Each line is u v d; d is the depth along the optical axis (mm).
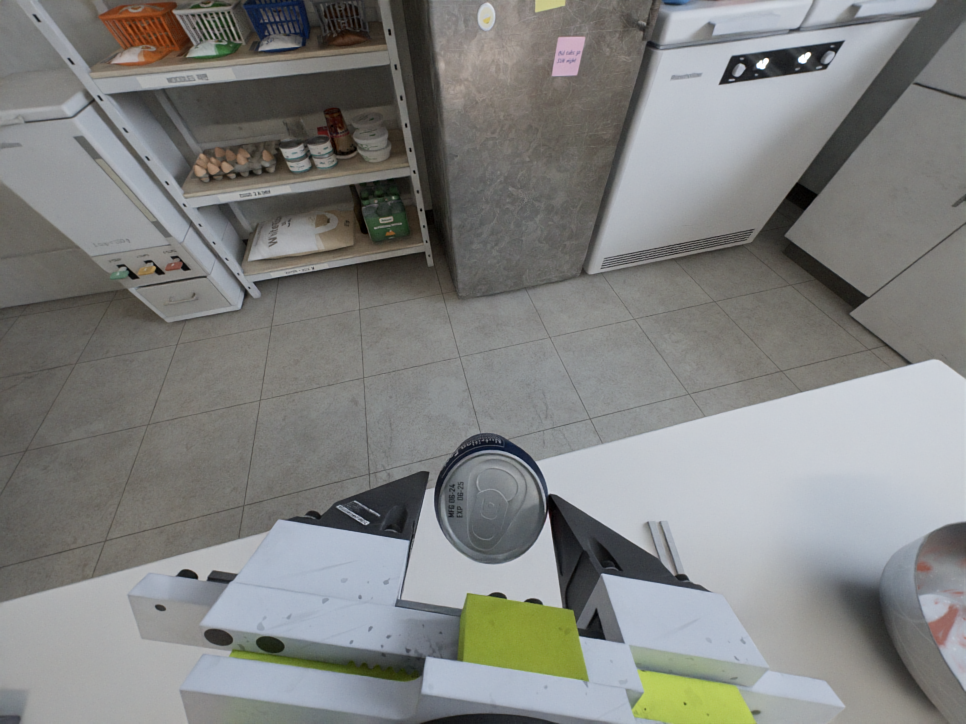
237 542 325
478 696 66
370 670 82
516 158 1068
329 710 68
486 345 1403
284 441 1180
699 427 379
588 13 832
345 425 1209
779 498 333
